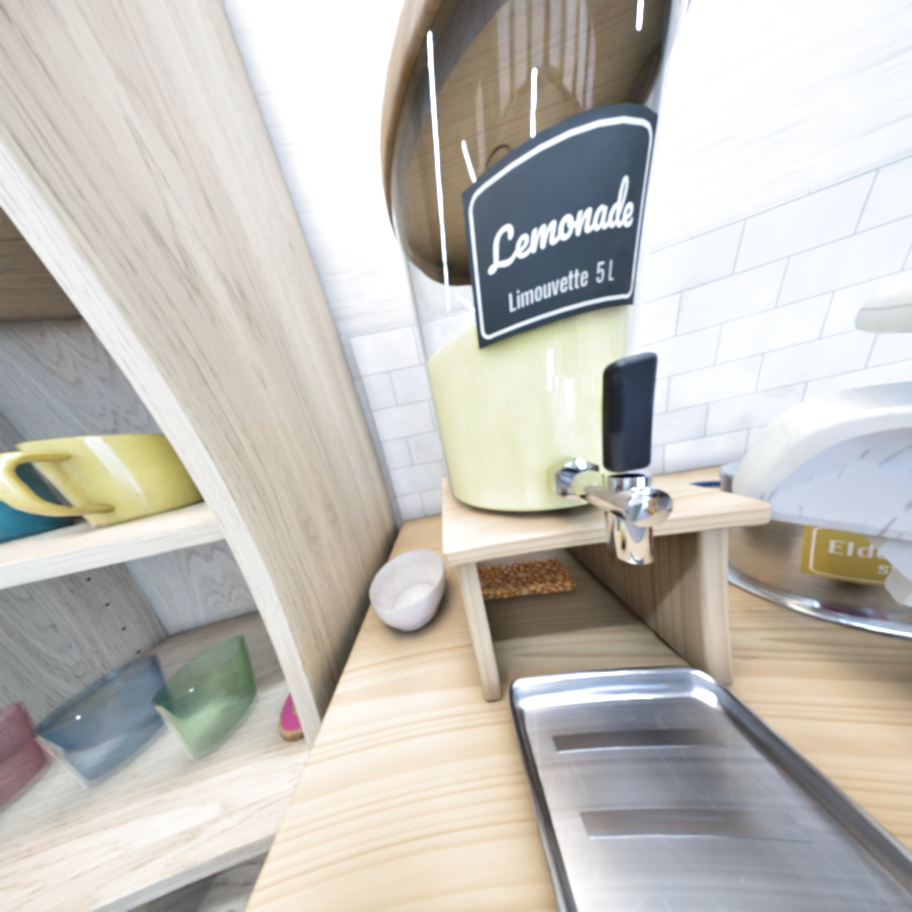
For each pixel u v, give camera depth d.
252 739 0.334
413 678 0.212
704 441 0.516
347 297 0.440
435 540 0.427
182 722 0.383
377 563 0.398
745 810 0.138
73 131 0.161
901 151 0.433
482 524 0.166
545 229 0.116
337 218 0.417
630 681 0.179
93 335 0.437
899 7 0.402
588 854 0.131
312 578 0.237
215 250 0.224
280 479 0.220
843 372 0.493
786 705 0.173
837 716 0.168
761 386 0.493
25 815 0.347
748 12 0.392
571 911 0.121
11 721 0.431
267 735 0.332
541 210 0.114
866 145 0.428
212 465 0.169
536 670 0.199
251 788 0.293
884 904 0.122
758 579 0.243
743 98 0.408
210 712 0.383
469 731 0.175
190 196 0.219
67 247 0.142
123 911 0.267
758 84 0.407
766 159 0.424
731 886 0.124
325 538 0.267
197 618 0.574
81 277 0.145
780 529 0.222
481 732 0.173
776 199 0.435
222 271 0.224
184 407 0.162
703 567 0.160
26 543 0.253
